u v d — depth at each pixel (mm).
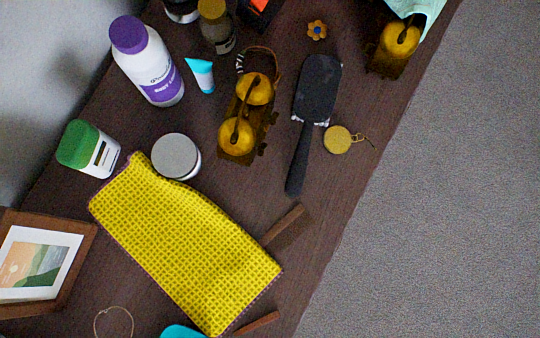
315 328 1441
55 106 679
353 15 736
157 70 579
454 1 740
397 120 708
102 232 678
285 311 660
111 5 687
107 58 747
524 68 1585
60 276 639
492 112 1559
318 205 685
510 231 1493
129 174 687
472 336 1440
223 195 688
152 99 669
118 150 687
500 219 1500
